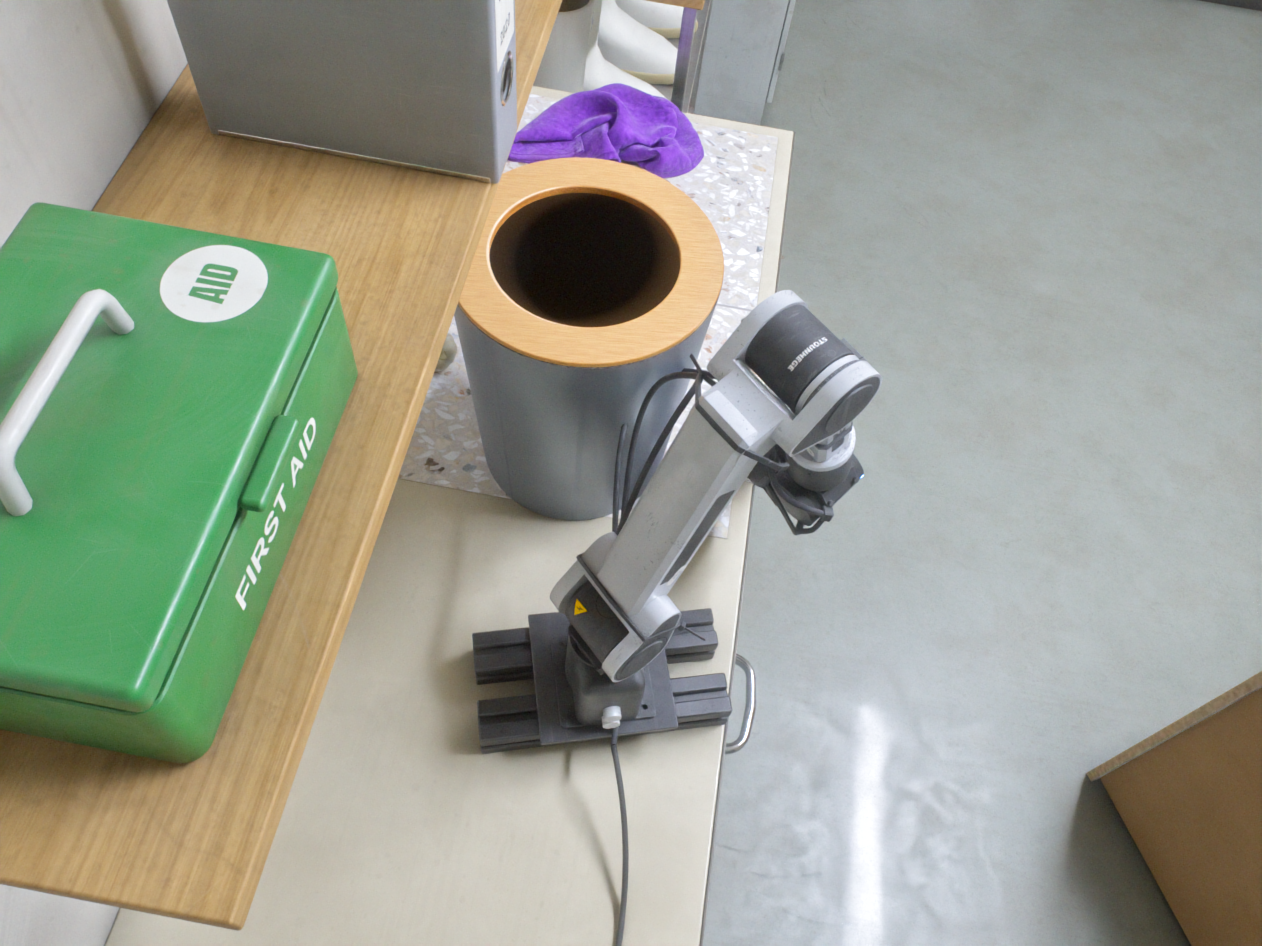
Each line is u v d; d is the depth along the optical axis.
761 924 1.578
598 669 0.839
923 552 1.960
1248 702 1.374
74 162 0.611
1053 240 2.458
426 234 0.647
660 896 0.896
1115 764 1.663
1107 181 2.591
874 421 2.121
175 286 0.484
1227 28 3.005
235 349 0.467
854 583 1.912
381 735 0.952
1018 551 1.978
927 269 2.371
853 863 1.638
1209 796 1.486
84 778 0.453
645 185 0.938
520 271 1.042
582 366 0.824
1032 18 2.953
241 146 0.677
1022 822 1.696
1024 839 1.681
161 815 0.448
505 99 0.646
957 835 1.676
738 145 1.437
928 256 2.394
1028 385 2.206
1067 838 1.687
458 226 0.653
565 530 1.085
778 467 0.688
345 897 0.875
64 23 0.579
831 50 2.794
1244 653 1.898
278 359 0.467
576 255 1.051
